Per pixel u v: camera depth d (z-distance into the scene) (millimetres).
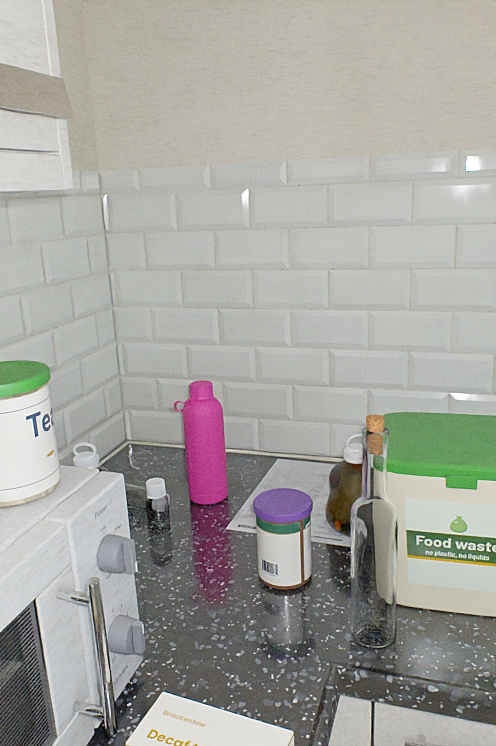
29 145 606
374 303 1211
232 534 1056
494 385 1189
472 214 1117
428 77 1086
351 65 1117
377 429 719
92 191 1286
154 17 1196
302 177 1187
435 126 1104
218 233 1268
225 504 1158
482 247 1127
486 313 1158
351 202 1173
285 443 1348
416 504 795
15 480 615
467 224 1128
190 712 598
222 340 1329
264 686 731
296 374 1298
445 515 791
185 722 587
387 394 1253
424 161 1117
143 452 1407
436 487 782
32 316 1118
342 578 924
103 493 655
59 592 581
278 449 1357
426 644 785
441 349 1199
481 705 705
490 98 1067
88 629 638
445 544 805
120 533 692
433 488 783
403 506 803
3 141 571
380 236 1174
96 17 1229
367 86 1119
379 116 1126
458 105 1084
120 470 1320
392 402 1253
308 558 909
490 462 773
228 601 884
